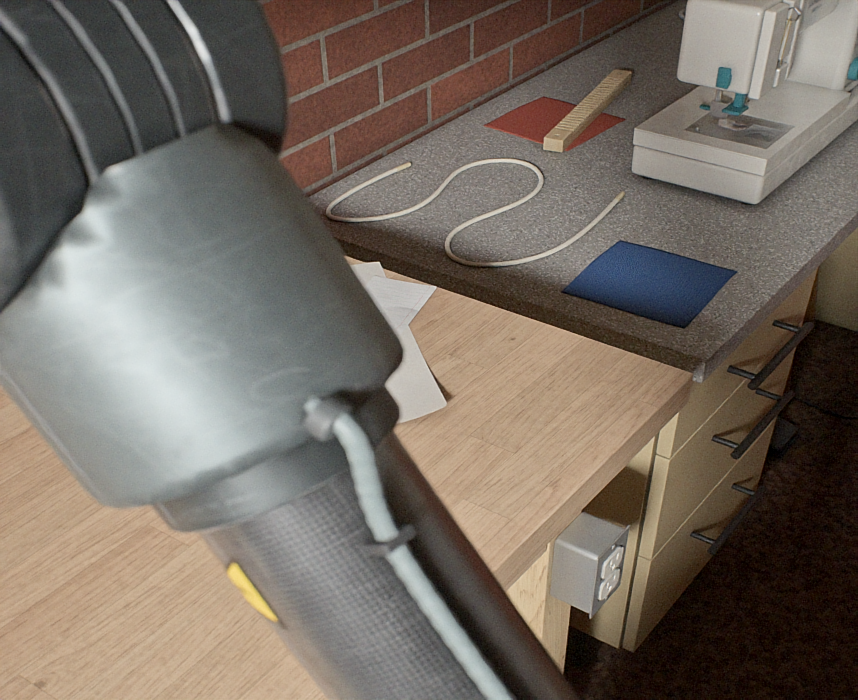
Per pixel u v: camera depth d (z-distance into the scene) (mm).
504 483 869
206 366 276
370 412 313
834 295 2399
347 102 1488
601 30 1962
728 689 1663
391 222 1441
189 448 281
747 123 1478
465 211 1463
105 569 800
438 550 326
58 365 277
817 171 1545
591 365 994
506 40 1732
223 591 782
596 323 1246
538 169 1549
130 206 266
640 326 1240
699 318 1251
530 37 1784
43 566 803
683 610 1788
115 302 269
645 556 1450
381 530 306
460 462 890
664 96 1765
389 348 312
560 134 1603
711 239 1395
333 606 316
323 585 313
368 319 308
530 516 839
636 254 1365
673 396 961
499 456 895
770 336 1445
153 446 282
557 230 1418
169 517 313
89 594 781
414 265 1357
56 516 845
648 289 1301
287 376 284
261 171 292
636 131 1483
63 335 272
